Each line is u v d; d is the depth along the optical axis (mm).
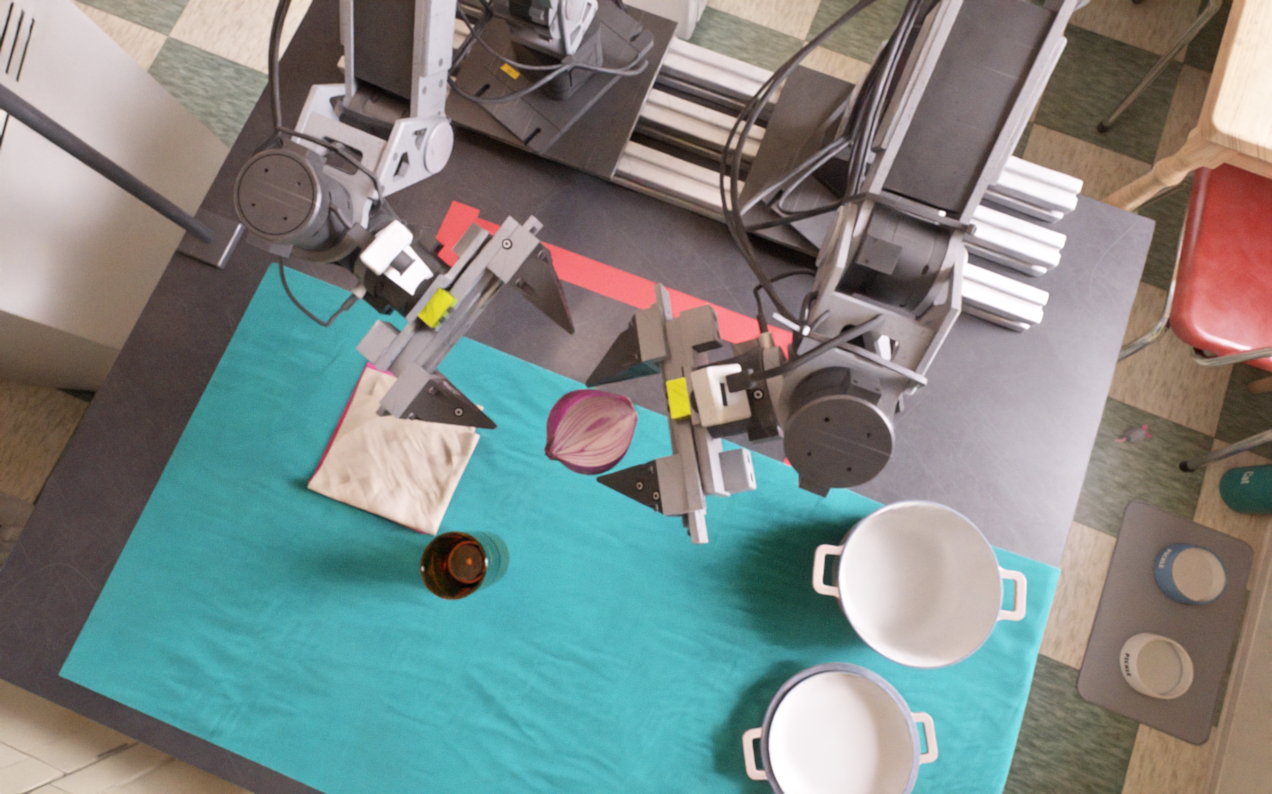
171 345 825
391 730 746
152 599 771
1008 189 822
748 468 501
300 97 884
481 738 744
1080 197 857
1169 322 1185
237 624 766
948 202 413
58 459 1560
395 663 758
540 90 823
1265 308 1139
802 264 842
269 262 844
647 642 762
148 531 785
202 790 873
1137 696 1461
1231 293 1144
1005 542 781
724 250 845
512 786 736
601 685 754
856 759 736
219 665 759
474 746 743
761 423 482
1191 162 1023
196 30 1756
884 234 414
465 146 871
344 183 503
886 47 539
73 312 975
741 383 425
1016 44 384
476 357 821
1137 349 1241
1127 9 1761
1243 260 1154
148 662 759
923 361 408
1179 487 1543
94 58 976
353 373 818
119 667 759
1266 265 1152
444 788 736
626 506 789
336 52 896
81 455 802
